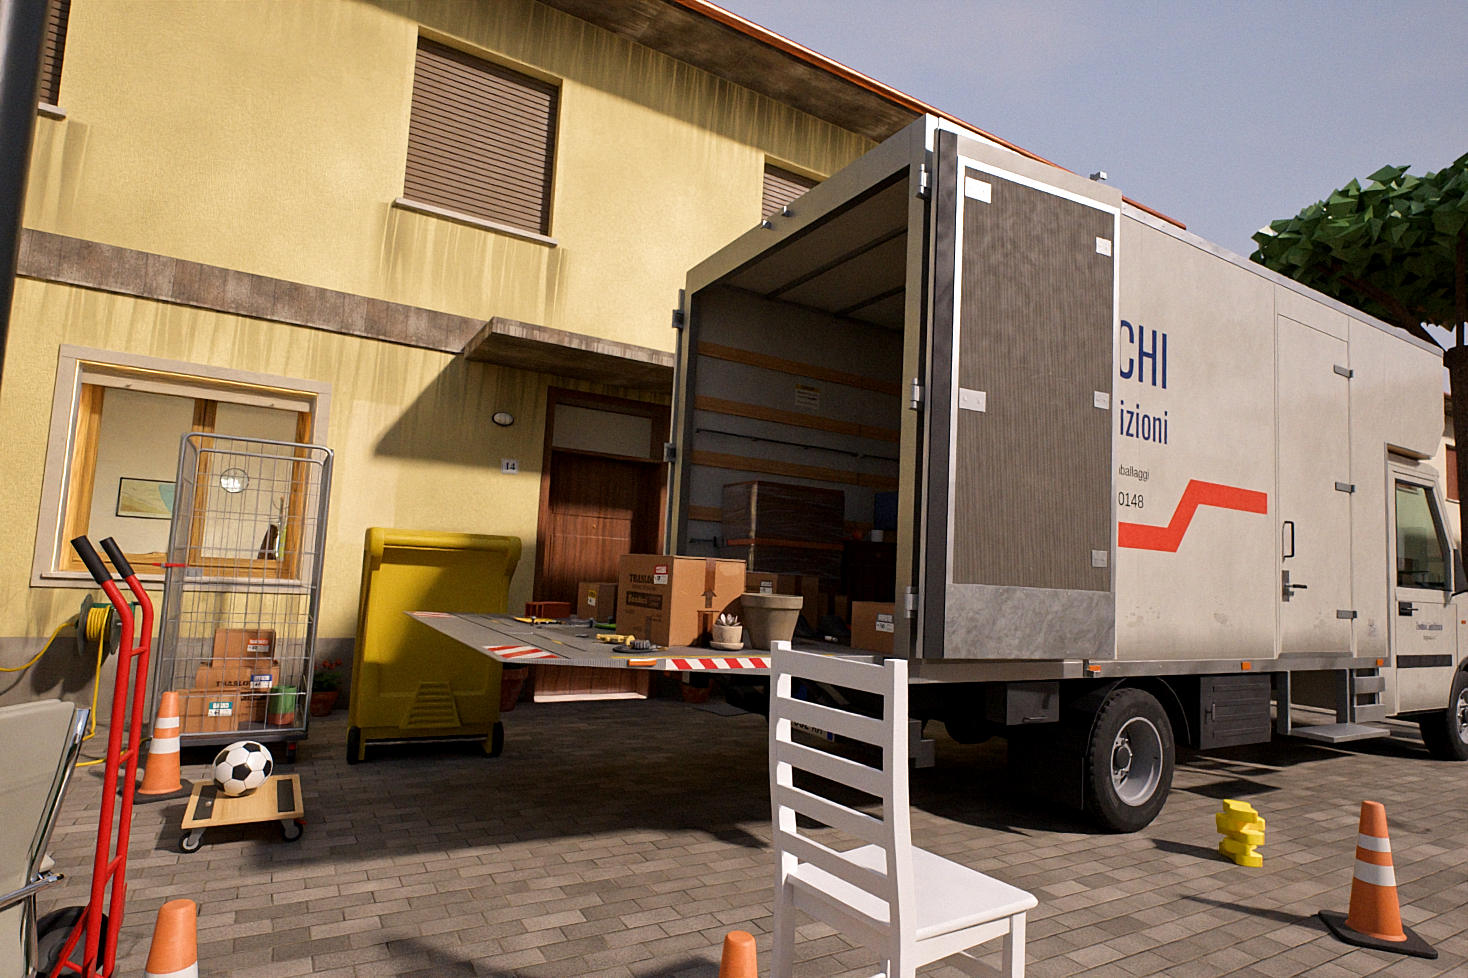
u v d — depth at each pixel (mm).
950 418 3084
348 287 5843
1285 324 4660
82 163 5081
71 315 5018
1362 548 5033
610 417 7143
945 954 1632
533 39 6655
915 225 3227
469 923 2478
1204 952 2551
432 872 2860
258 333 5537
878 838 1581
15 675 4802
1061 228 3390
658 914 2614
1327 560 4789
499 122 6606
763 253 4301
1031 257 3308
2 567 4796
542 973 2201
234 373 5439
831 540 4968
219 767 3142
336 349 5783
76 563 5160
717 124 7547
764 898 2788
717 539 4969
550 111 6831
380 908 2549
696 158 7412
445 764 4347
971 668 3213
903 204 3966
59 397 4958
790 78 7546
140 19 5273
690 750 4997
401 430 5985
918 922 1614
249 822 3274
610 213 6940
